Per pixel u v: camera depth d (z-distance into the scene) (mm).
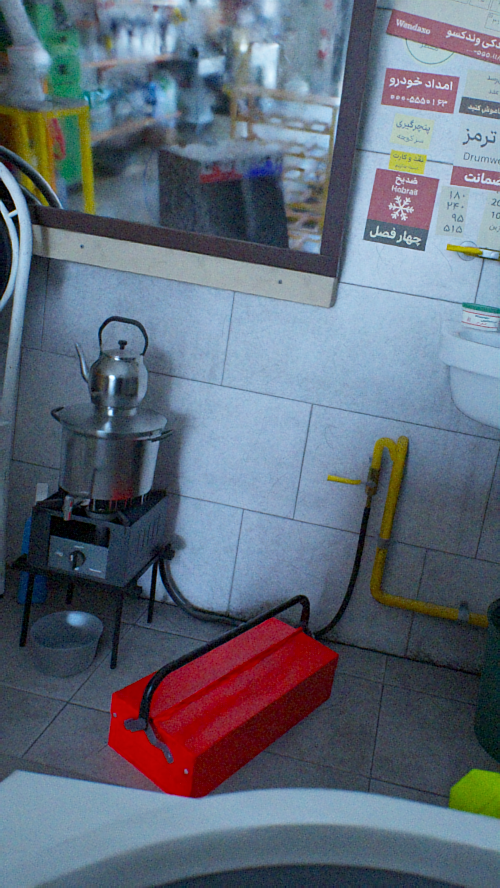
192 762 1096
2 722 1232
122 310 1589
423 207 1465
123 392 1377
